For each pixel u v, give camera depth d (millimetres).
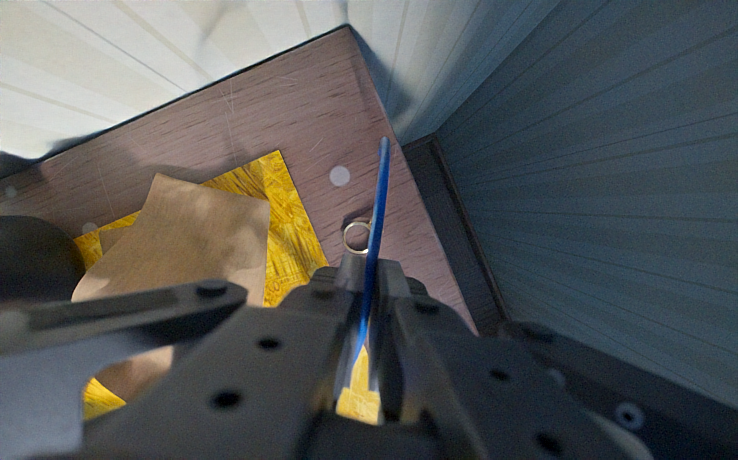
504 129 560
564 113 404
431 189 1015
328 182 219
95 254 221
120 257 191
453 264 1027
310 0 180
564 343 57
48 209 221
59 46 142
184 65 190
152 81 192
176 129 218
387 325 68
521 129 510
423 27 269
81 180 220
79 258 212
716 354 335
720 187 266
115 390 214
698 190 284
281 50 216
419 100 507
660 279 365
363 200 220
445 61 377
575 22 334
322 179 219
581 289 533
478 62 437
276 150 218
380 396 66
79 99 181
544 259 615
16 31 127
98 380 215
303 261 220
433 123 789
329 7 193
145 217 209
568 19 341
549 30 372
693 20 237
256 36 191
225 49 191
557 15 353
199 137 218
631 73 299
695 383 378
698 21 234
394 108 490
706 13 228
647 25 269
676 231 321
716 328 322
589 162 397
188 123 218
